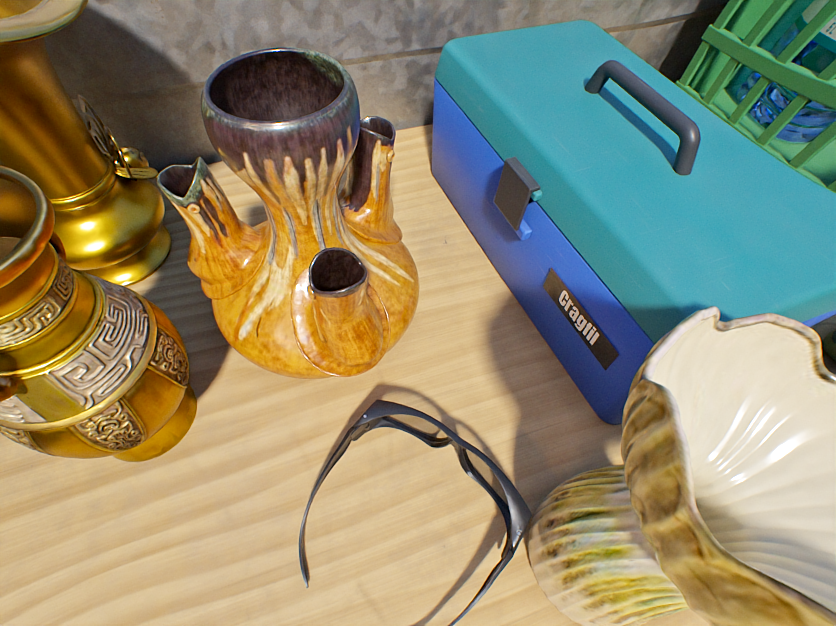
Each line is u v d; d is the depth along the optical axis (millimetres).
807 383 251
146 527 367
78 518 369
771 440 261
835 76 546
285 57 305
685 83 685
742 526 257
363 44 550
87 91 492
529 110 410
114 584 345
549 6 585
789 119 580
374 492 390
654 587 239
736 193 361
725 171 376
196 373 444
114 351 290
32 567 351
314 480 393
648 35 681
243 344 396
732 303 299
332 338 354
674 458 165
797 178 373
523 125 399
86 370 276
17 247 212
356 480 394
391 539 371
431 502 387
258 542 366
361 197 417
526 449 415
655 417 181
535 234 421
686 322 210
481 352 469
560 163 371
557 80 440
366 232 420
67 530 364
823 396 250
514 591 354
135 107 527
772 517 251
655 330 321
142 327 312
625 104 423
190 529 368
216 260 391
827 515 245
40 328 249
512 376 455
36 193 231
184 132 573
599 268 354
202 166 345
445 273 525
